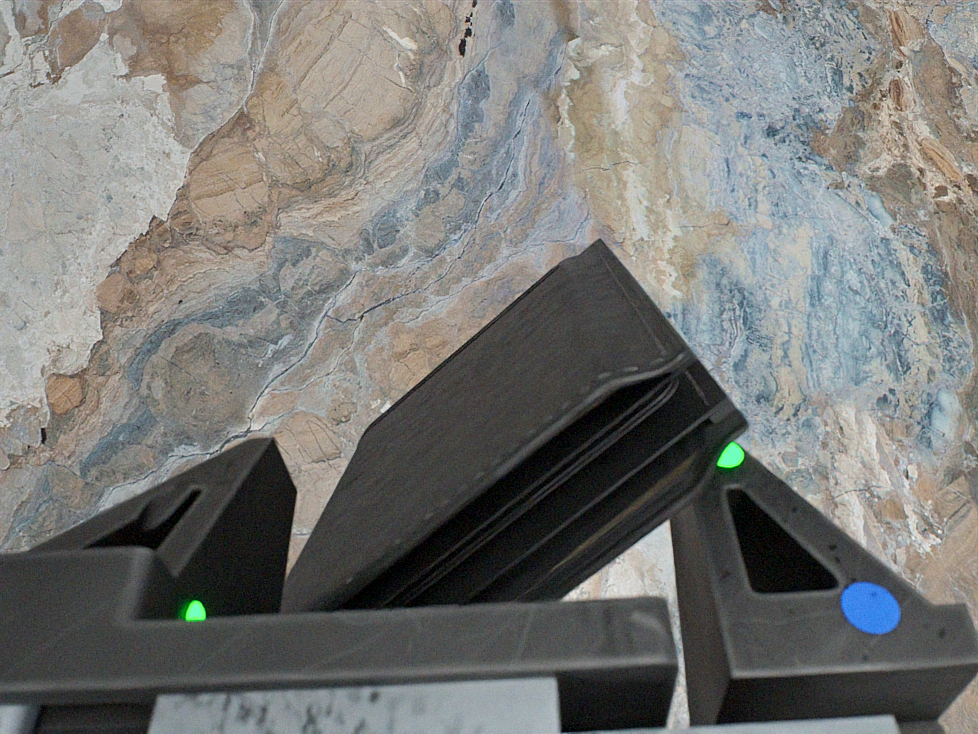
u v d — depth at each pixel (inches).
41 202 18.05
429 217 18.41
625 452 4.94
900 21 20.91
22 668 3.20
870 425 17.39
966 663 3.90
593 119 19.46
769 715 4.33
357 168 18.72
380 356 17.32
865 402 17.55
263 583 4.93
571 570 4.71
